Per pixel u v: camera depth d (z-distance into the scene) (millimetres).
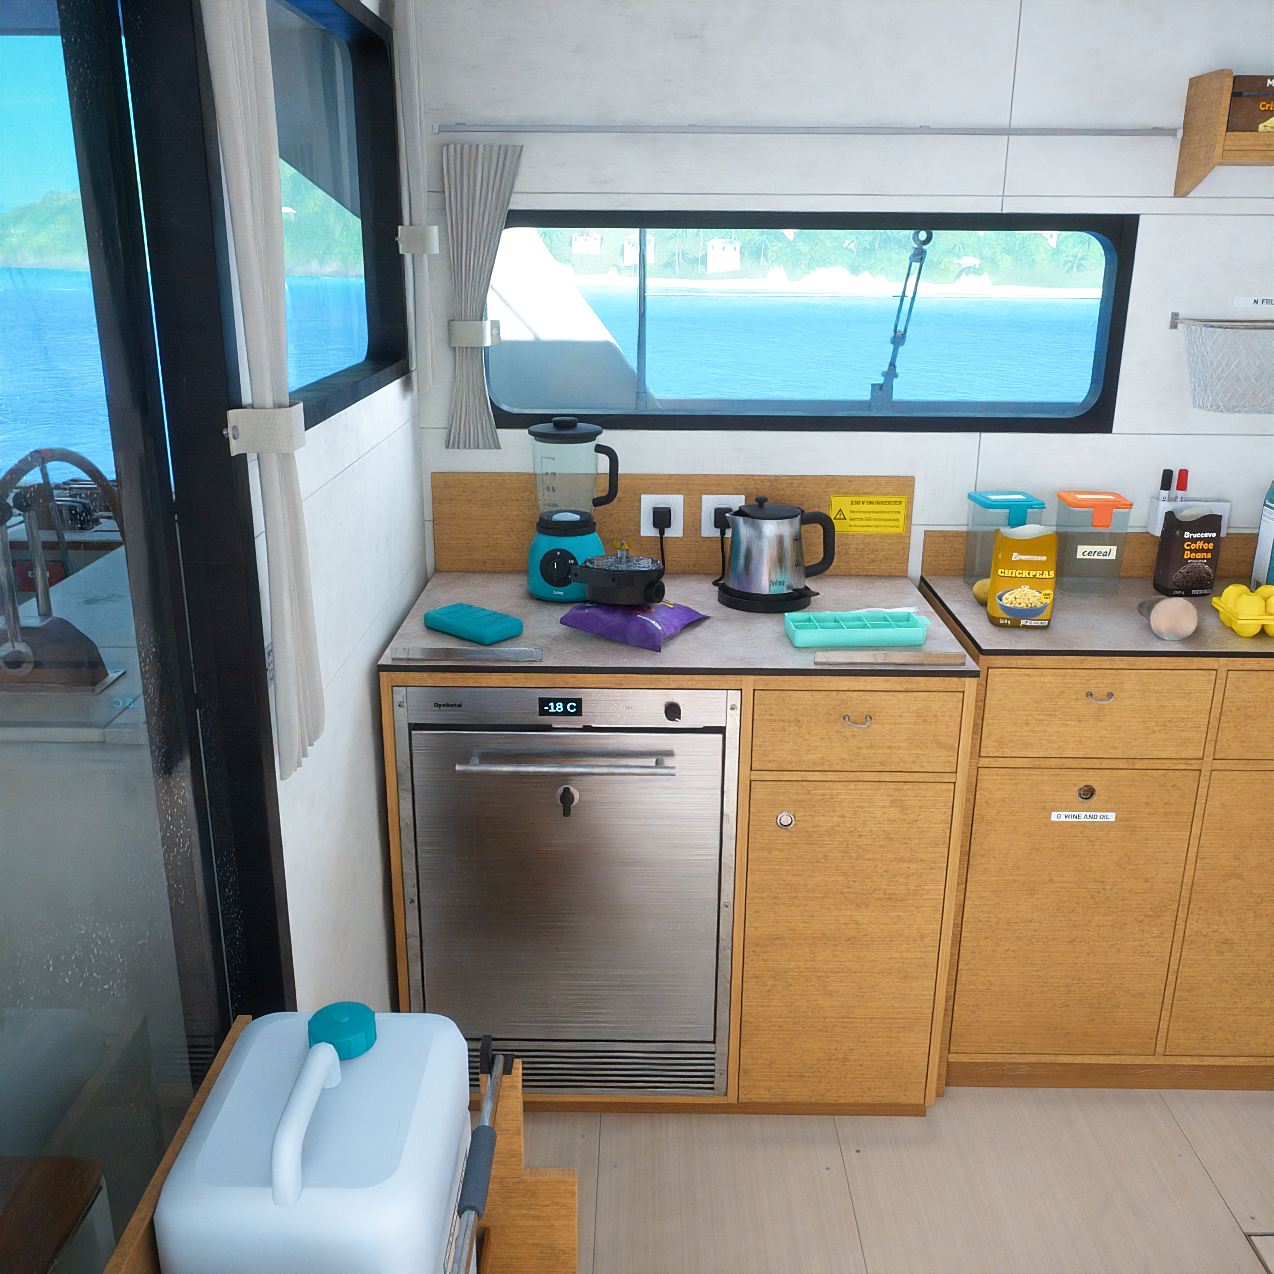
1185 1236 1976
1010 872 2147
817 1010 2116
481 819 2006
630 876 2036
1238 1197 2058
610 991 2105
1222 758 2076
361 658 1895
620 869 2032
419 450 2370
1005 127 2199
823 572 2263
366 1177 1022
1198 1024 2239
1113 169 2219
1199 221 2245
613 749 1965
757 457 2387
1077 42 2155
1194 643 2037
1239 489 2397
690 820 2003
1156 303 2290
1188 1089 2319
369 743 1957
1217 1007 2227
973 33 2152
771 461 2389
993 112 2191
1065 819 2112
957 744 1959
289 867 1515
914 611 2164
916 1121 2230
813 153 2215
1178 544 2271
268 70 1233
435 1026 1221
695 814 1999
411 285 2273
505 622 2022
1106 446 2374
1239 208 2237
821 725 1952
